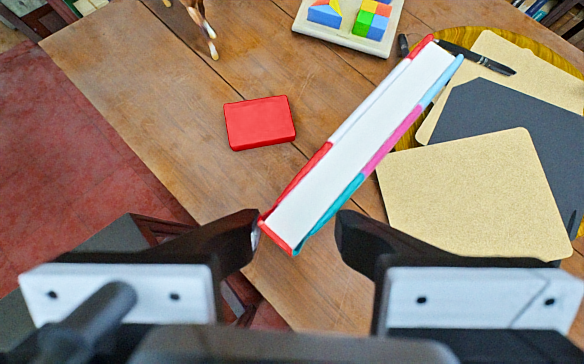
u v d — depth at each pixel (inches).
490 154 12.33
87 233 38.68
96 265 2.15
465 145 12.50
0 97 44.58
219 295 2.44
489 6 17.09
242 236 4.05
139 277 2.00
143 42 14.65
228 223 4.10
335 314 10.97
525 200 11.83
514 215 11.73
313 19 15.07
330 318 10.91
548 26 40.58
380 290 2.27
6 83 45.46
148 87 13.79
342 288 11.30
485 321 2.07
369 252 3.83
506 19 16.82
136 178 41.63
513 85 13.18
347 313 11.01
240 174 12.61
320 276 11.40
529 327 2.08
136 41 14.65
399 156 12.57
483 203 11.91
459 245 11.58
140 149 12.71
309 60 14.93
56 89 45.66
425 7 16.74
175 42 14.78
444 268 2.12
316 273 11.42
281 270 11.38
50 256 37.44
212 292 2.23
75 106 44.87
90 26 14.78
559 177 12.05
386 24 14.30
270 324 36.39
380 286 2.27
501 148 12.34
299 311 10.93
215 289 2.31
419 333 2.02
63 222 38.96
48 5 45.29
